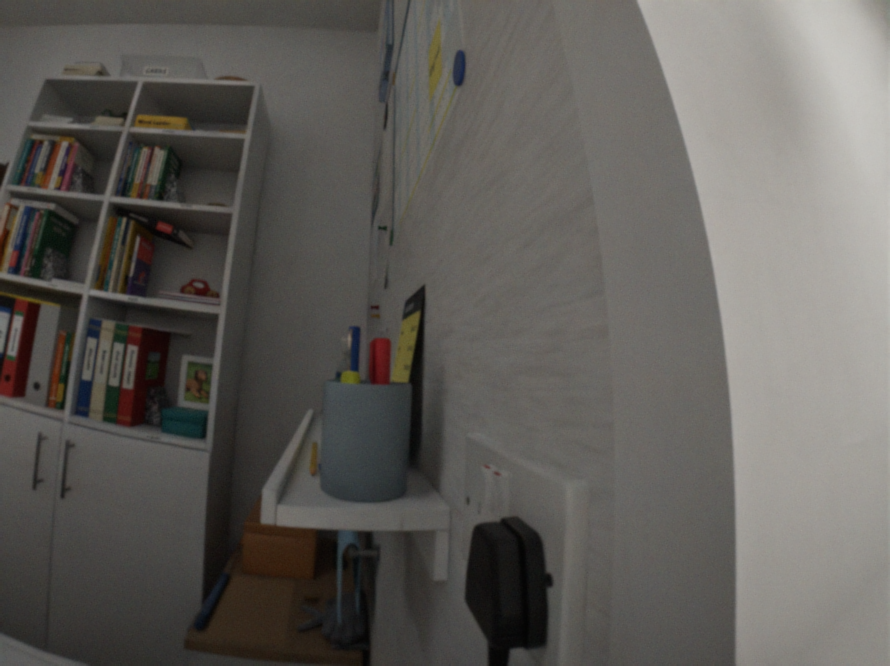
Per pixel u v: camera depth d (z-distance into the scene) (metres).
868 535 0.062
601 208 0.156
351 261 1.615
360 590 0.801
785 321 0.089
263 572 0.886
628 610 0.089
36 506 0.888
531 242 0.219
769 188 0.106
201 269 1.542
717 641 0.058
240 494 1.232
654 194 0.124
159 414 1.167
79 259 1.518
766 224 0.101
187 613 0.810
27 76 1.895
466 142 0.367
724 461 0.077
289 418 1.360
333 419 0.342
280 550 0.917
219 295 1.506
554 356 0.178
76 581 0.809
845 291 0.092
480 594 0.134
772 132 0.116
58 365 1.132
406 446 0.341
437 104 0.504
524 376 0.206
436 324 0.424
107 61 1.949
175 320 1.455
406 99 0.803
